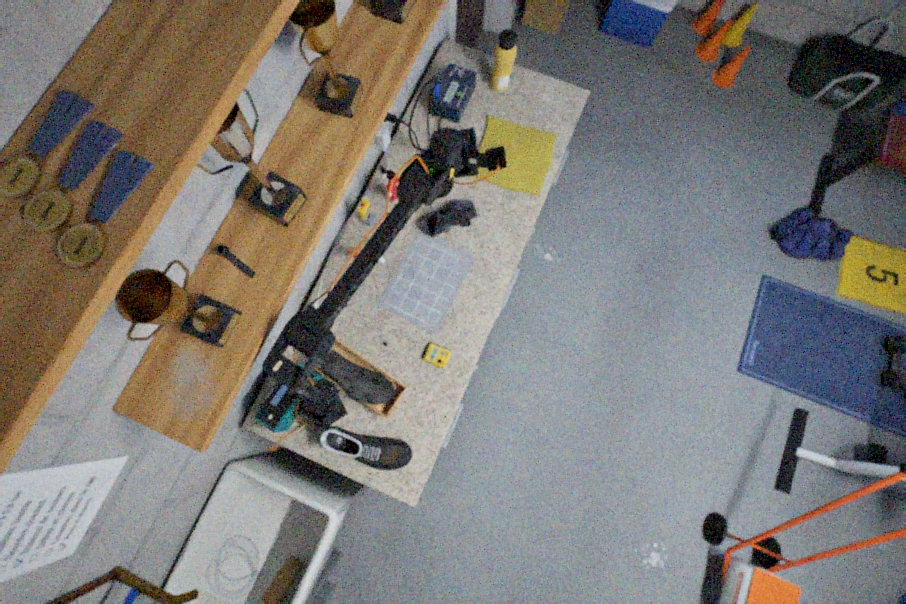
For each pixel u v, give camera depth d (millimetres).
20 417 407
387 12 944
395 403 1250
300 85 922
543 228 2381
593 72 2605
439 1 977
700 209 2406
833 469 2101
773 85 2584
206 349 802
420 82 1598
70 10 477
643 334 2249
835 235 2371
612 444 2127
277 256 842
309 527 1463
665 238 2367
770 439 2132
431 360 1297
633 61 2622
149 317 661
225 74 488
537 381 2195
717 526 1946
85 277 435
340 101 879
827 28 2504
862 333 2240
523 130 1489
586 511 2059
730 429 2143
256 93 806
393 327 1341
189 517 1248
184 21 504
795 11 2491
